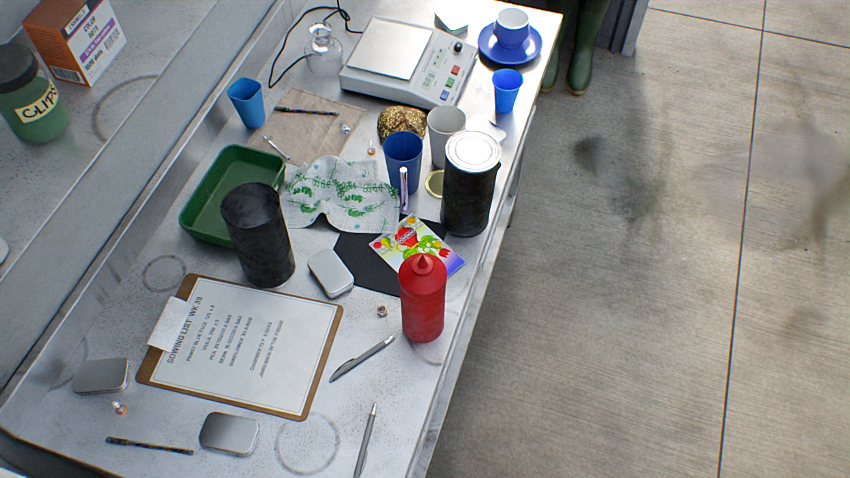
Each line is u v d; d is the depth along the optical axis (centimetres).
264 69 166.8
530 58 165.6
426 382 122.7
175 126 142.5
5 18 95.9
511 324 228.6
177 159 141.9
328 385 122.5
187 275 134.7
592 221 251.2
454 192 129.7
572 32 300.8
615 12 286.1
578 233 248.4
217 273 135.3
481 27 174.7
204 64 146.8
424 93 156.1
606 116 279.7
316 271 132.5
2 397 113.2
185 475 114.0
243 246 121.6
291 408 119.8
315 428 118.2
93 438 117.5
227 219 123.2
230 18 151.8
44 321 120.0
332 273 132.2
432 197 145.3
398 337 127.6
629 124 277.2
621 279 237.8
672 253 243.5
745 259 242.0
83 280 125.4
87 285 124.9
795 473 201.6
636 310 231.2
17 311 113.1
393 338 127.4
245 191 123.8
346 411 119.9
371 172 148.9
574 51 286.6
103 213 127.6
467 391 215.9
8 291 110.0
